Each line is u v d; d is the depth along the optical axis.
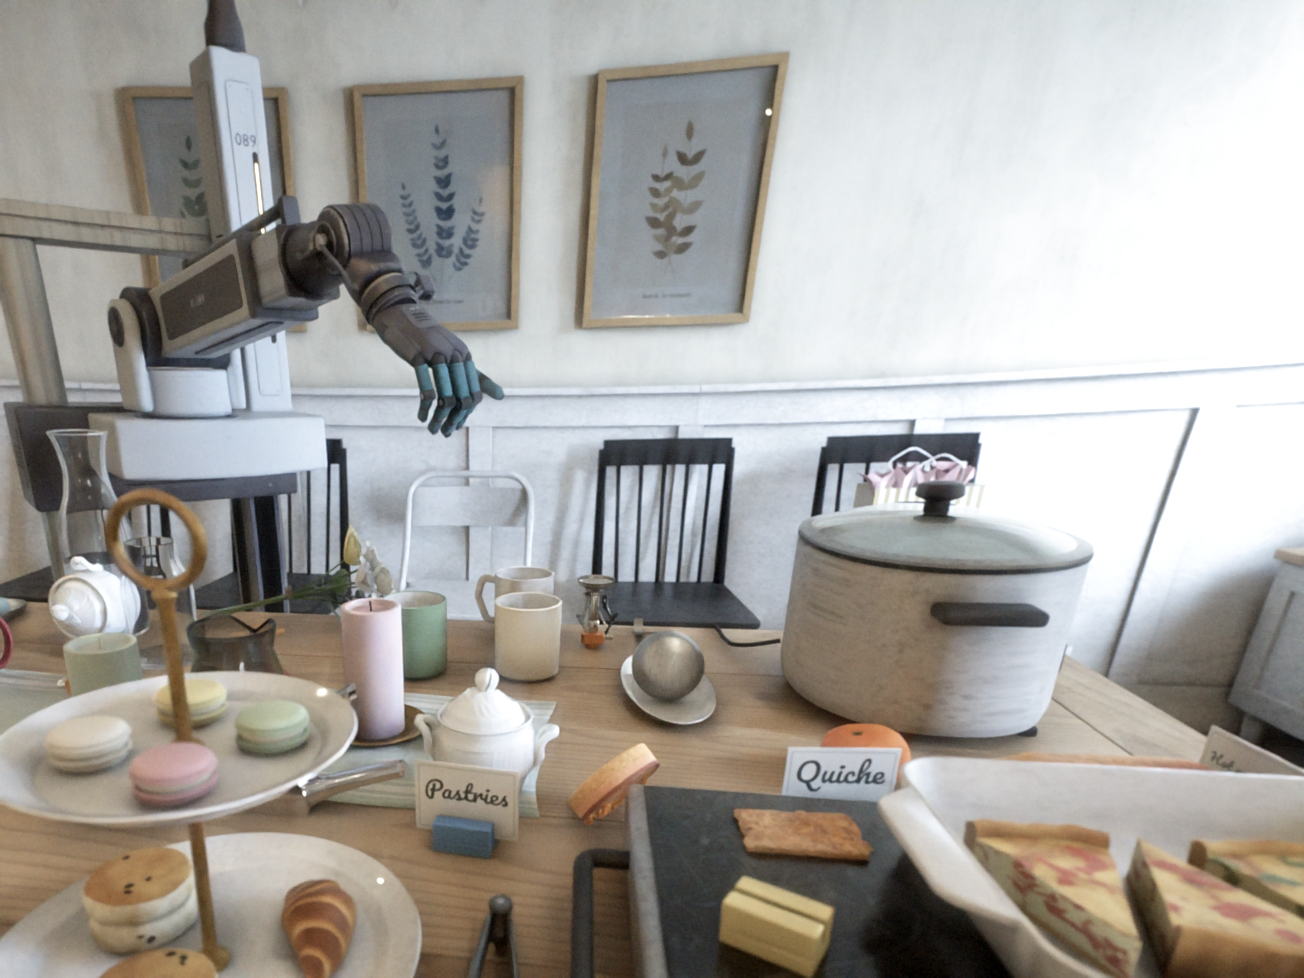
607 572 2.776
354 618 0.822
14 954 0.555
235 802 0.417
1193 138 2.230
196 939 0.576
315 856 0.653
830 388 2.475
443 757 0.721
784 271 2.419
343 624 0.838
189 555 2.972
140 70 2.488
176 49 2.457
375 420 2.701
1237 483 2.461
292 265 1.035
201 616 1.301
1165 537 2.517
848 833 0.577
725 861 0.553
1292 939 0.445
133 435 1.344
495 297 2.532
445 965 0.555
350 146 2.468
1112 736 0.883
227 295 1.148
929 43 2.225
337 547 2.881
